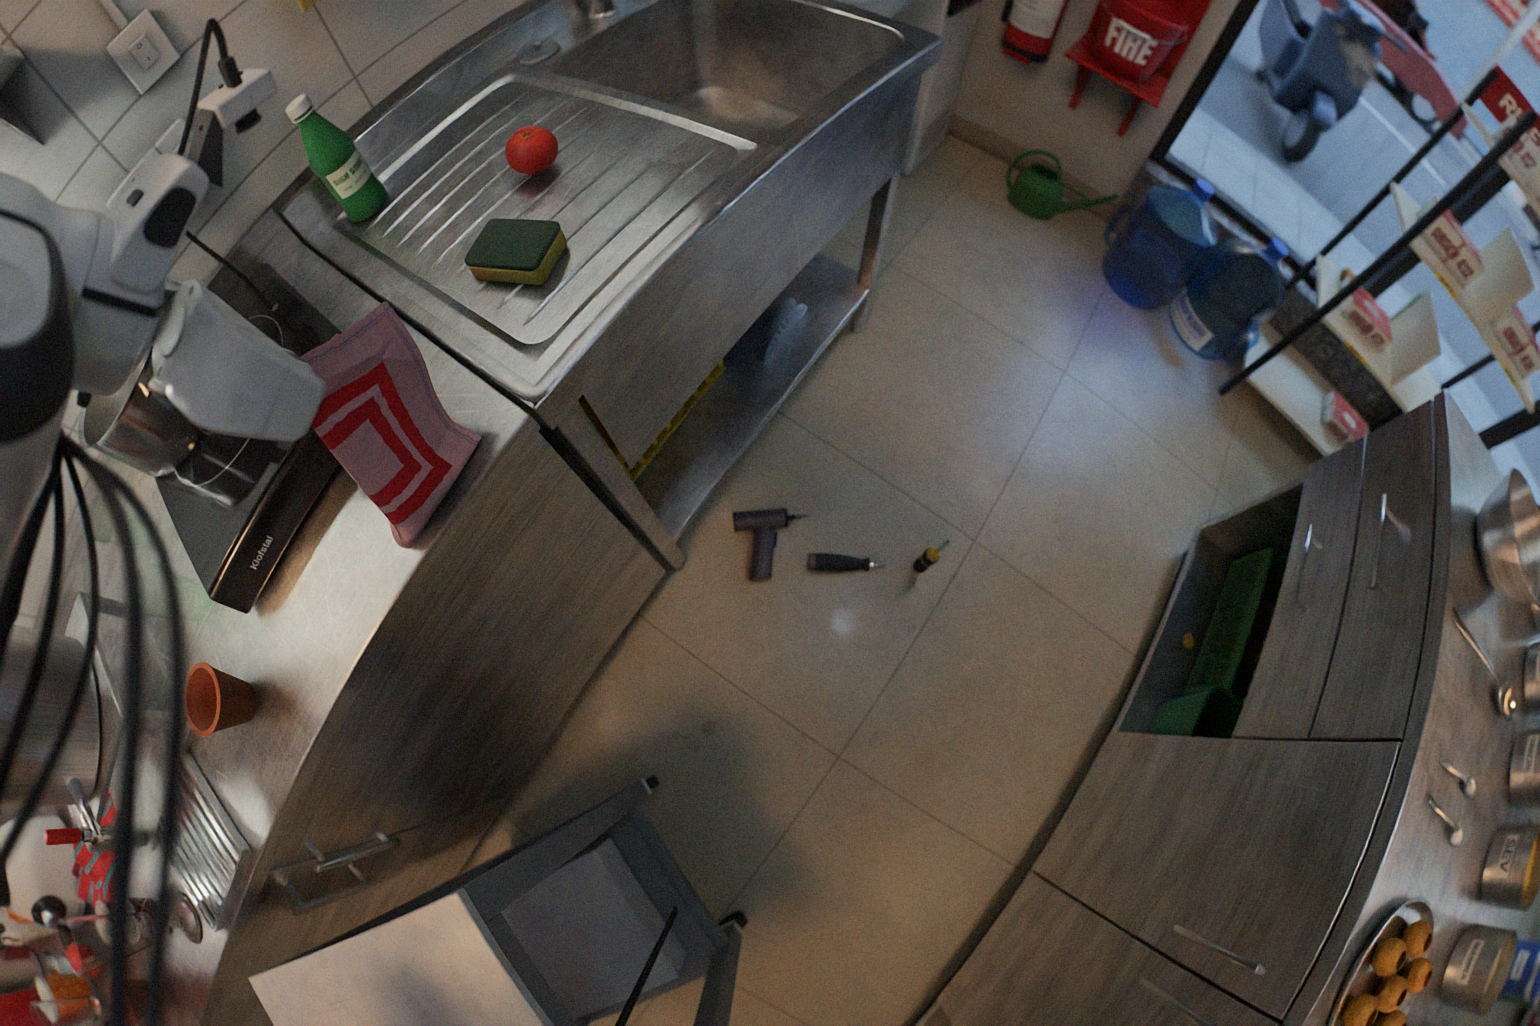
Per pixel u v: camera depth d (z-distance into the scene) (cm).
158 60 19.8
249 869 35.0
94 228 9.9
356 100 47.9
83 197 21.3
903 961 107.9
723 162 55.8
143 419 31.9
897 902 111.9
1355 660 51.7
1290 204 178.4
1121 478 137.9
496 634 66.3
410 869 75.5
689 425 118.4
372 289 51.4
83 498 12.5
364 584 42.8
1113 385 145.2
